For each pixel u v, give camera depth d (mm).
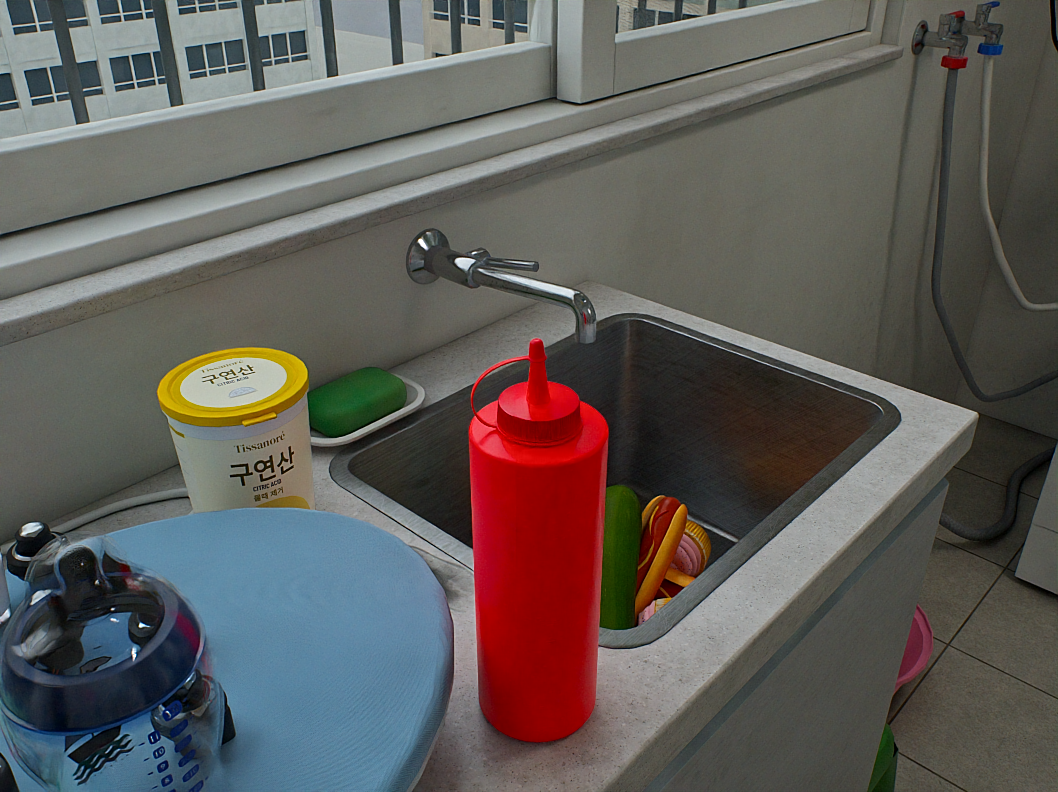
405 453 844
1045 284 2285
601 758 532
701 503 1069
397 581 549
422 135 970
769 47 1331
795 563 677
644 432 1089
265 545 578
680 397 1032
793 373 921
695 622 625
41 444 698
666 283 1265
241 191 810
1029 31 1992
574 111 1060
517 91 1057
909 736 1596
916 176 1798
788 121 1360
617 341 1036
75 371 698
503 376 916
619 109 1114
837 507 735
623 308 1057
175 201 787
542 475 447
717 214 1302
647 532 928
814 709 819
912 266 1950
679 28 1167
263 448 630
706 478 1050
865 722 987
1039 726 1614
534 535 465
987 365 2455
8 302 664
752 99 1245
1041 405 2397
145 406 750
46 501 716
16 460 688
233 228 789
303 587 545
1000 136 2085
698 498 1069
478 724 553
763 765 761
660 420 1065
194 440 622
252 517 602
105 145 743
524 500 456
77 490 732
